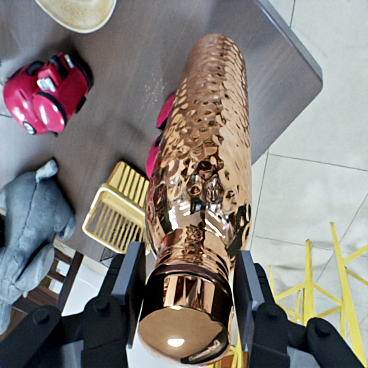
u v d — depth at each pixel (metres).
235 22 0.342
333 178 1.468
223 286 0.129
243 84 0.247
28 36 0.396
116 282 0.106
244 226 0.160
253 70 0.381
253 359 0.079
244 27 0.345
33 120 0.396
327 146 1.337
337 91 1.142
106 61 0.404
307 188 1.545
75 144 0.534
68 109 0.385
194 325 0.120
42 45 0.400
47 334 0.082
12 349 0.076
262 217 1.779
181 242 0.137
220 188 0.148
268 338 0.093
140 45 0.381
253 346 0.082
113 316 0.091
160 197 0.152
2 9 0.382
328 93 1.155
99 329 0.087
